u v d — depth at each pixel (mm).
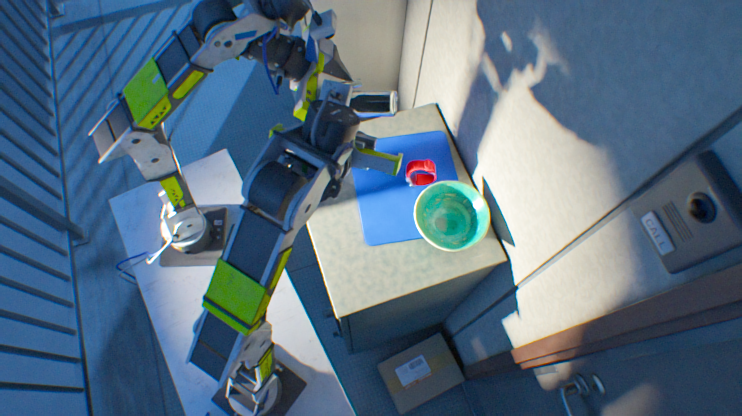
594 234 712
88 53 2408
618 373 804
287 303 1071
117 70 2371
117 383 1809
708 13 429
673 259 533
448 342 1904
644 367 727
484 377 1532
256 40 671
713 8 423
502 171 957
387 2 1167
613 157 619
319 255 1036
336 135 534
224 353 595
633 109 558
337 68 802
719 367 576
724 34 420
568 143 708
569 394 929
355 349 1683
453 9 949
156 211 1147
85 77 2350
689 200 481
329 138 535
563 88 679
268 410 926
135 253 1106
